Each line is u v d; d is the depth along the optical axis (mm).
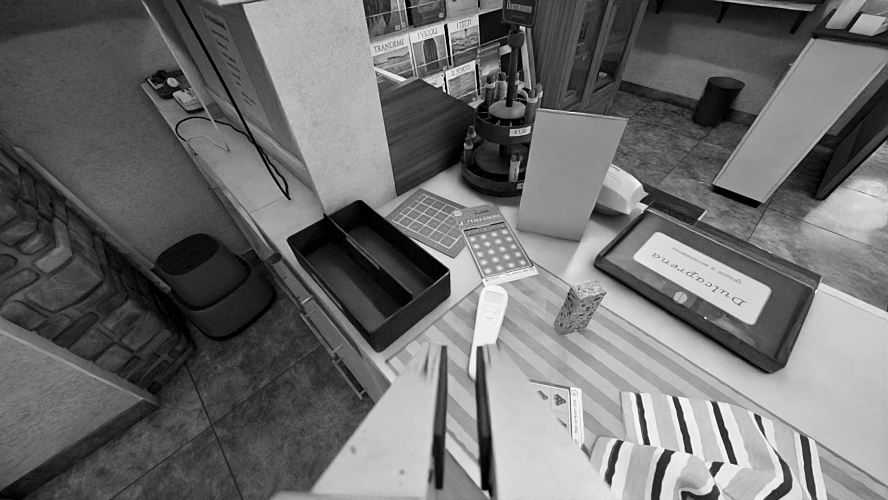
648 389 421
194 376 1489
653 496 325
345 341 765
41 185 1184
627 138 2837
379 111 569
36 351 1000
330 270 569
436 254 593
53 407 1114
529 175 537
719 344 461
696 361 445
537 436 70
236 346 1586
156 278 1631
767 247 1932
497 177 691
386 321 431
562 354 456
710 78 2852
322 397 1411
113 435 1314
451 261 581
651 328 481
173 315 1583
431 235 623
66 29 1057
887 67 2255
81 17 1066
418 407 78
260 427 1335
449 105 679
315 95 479
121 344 1271
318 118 500
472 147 694
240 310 1582
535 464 63
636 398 410
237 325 1601
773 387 419
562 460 64
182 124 983
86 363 1156
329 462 1245
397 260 580
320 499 54
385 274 482
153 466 1252
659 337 471
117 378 1263
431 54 1502
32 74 1056
